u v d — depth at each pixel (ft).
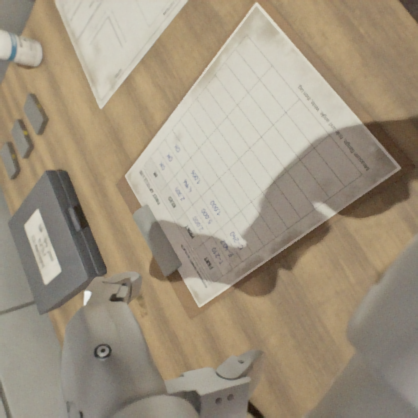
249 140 1.167
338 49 0.971
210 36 1.232
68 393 0.553
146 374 0.512
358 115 0.949
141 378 0.502
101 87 1.647
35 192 1.914
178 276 1.458
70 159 1.890
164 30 1.363
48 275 1.928
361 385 0.308
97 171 1.747
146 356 0.543
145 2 1.407
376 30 0.907
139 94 1.493
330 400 0.336
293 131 1.067
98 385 0.480
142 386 0.490
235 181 1.220
